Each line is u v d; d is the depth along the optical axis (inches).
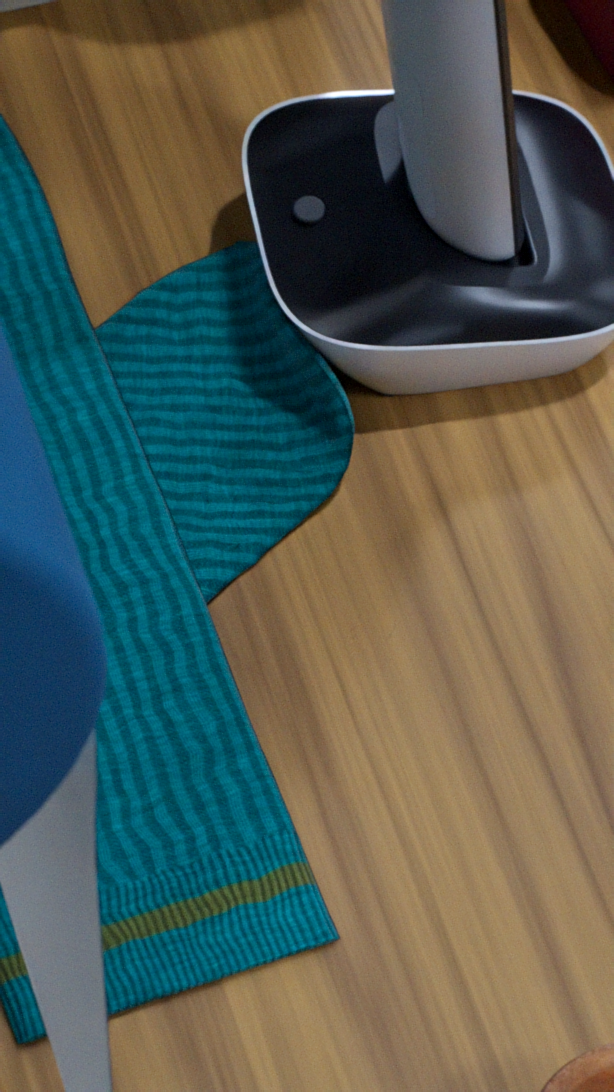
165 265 30.84
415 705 28.41
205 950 26.85
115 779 27.62
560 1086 25.31
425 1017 26.82
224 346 30.11
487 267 29.03
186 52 32.30
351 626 28.80
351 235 29.04
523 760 28.17
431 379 29.59
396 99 28.03
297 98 30.21
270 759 28.05
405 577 29.11
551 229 29.54
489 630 28.85
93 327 30.18
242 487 29.32
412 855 27.62
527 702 28.48
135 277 30.75
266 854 27.35
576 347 29.47
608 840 27.79
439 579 29.11
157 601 28.43
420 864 27.58
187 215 31.18
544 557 29.30
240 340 30.10
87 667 8.04
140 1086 26.36
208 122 31.82
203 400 29.81
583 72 32.43
